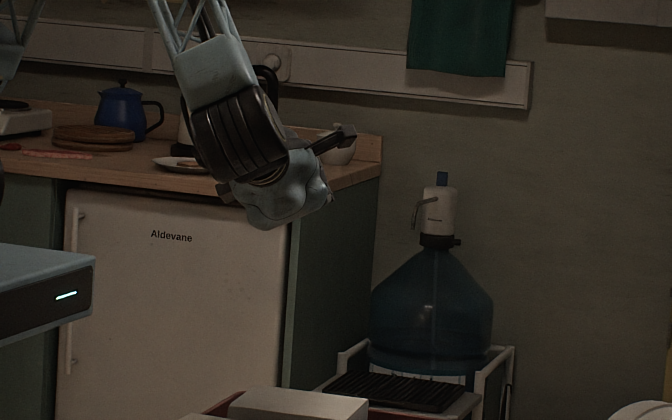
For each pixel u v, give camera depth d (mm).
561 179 4185
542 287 4225
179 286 3854
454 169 4253
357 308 4229
